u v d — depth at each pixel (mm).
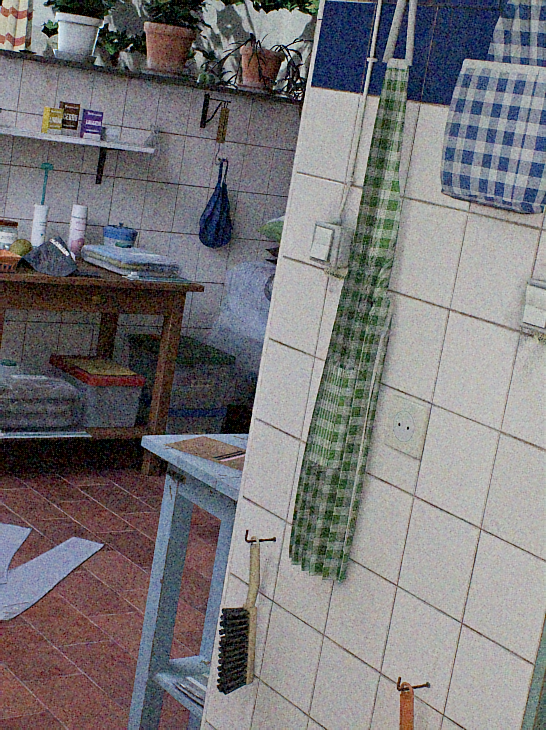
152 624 2972
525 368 1960
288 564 2406
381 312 2171
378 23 2228
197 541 4510
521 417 1964
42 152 5201
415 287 2151
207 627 3097
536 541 1938
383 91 2149
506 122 1888
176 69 5536
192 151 5593
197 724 3123
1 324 4638
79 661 3443
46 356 5435
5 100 5060
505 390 1991
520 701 1957
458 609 2062
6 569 3960
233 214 5793
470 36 2062
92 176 5353
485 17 2037
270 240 5942
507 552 1982
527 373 1957
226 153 5694
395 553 2179
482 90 1926
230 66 11667
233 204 5780
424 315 2134
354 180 2269
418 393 2142
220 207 5658
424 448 2128
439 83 2114
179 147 5553
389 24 2212
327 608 2317
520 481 1964
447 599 2081
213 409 5466
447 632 2080
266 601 2457
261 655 2466
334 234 2260
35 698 3205
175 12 5412
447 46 2101
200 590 4072
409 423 2139
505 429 1989
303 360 2382
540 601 1930
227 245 5815
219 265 5817
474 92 1937
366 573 2235
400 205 2184
